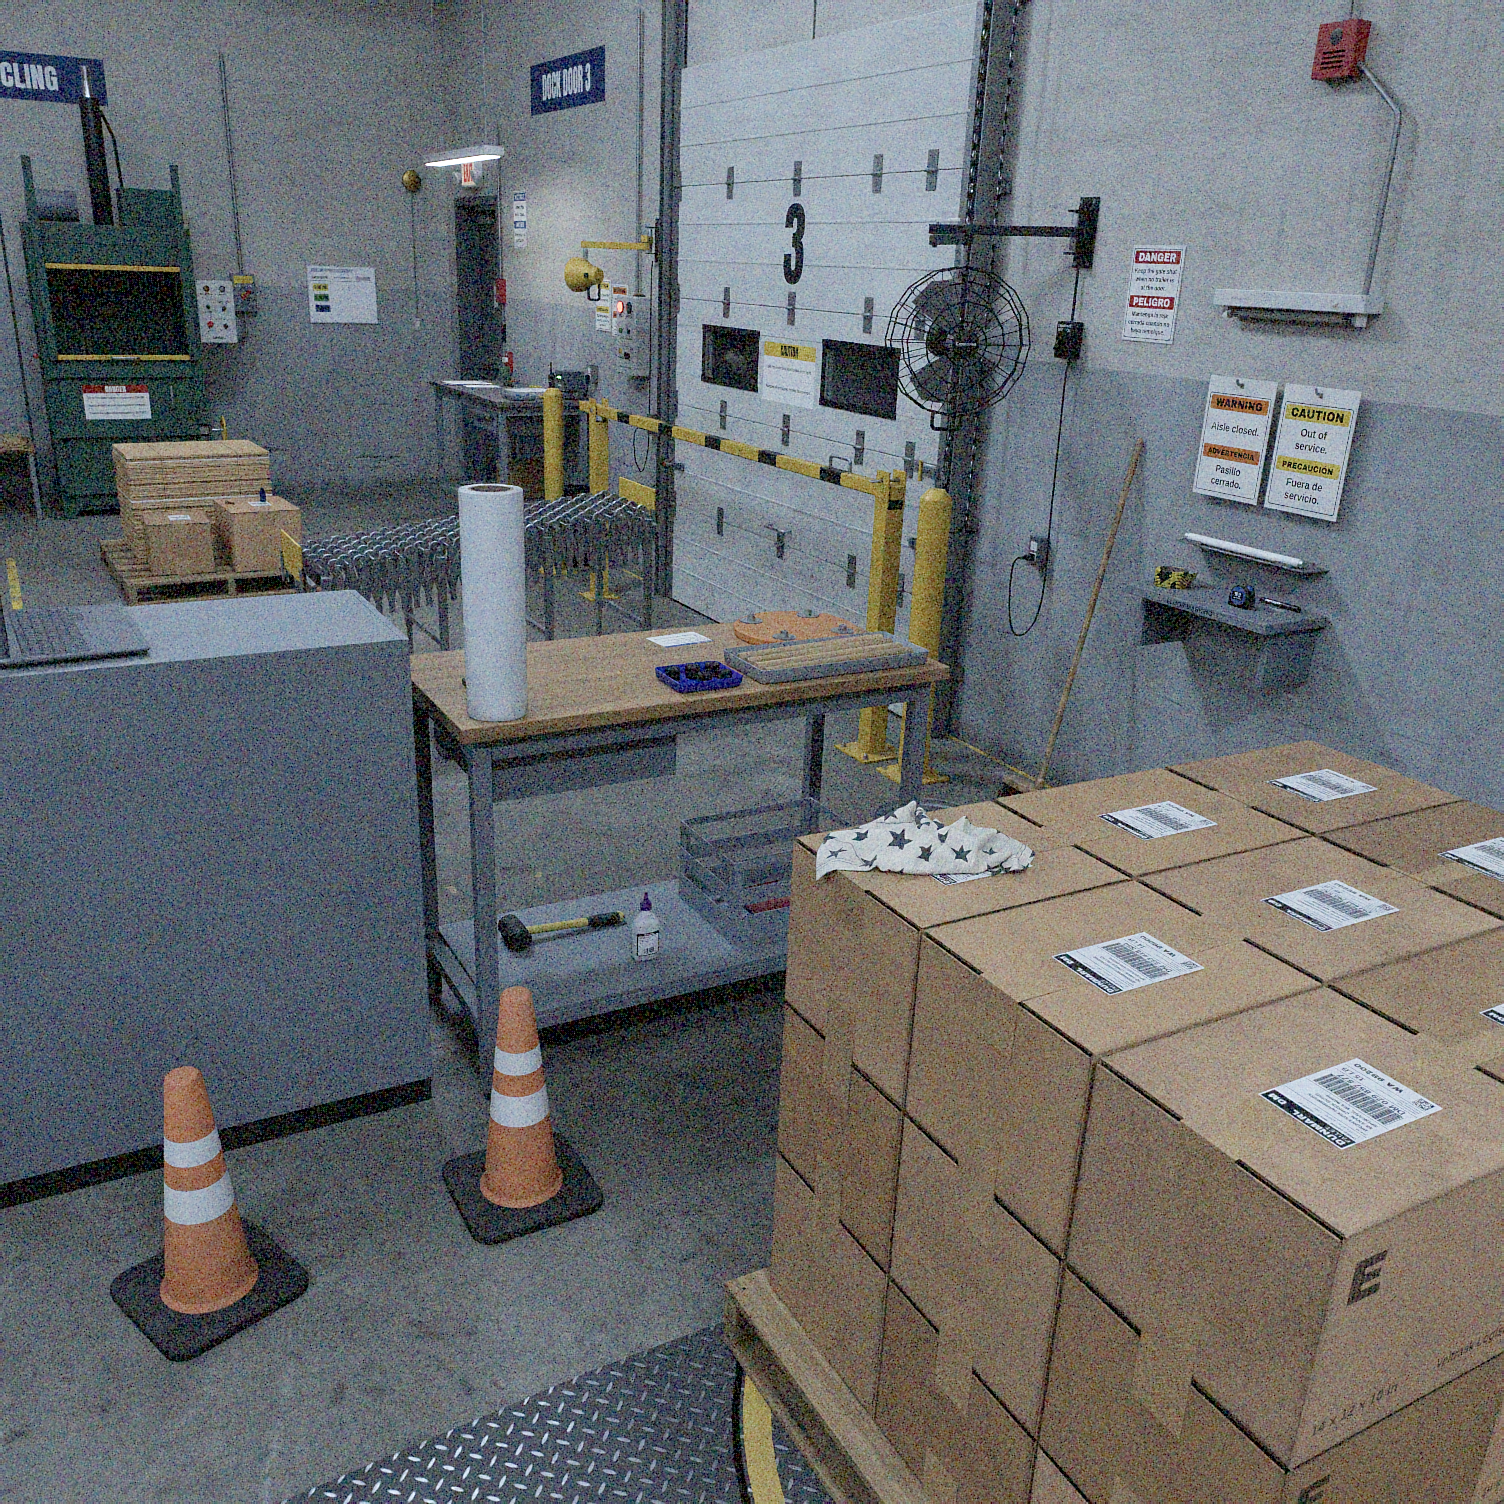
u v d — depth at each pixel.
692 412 6.947
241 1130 2.801
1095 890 1.799
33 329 9.192
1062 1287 1.531
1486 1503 1.534
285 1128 2.849
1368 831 2.030
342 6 9.443
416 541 4.887
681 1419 2.109
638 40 6.978
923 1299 1.788
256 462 7.602
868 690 3.136
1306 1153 1.272
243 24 9.194
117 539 7.884
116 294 9.239
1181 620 4.263
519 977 3.126
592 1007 3.055
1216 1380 1.320
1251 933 1.697
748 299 6.284
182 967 2.619
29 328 9.179
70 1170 2.650
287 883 2.666
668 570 7.466
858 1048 1.846
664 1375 2.191
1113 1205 1.420
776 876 3.683
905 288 5.215
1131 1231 1.400
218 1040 2.706
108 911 2.515
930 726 4.937
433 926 3.305
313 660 2.544
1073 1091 1.452
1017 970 1.583
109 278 8.663
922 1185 1.750
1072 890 1.797
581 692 2.895
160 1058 2.659
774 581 6.441
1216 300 3.918
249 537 7.167
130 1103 2.660
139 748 2.444
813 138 5.626
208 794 2.532
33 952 2.473
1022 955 1.619
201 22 9.074
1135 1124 1.372
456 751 3.011
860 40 5.246
